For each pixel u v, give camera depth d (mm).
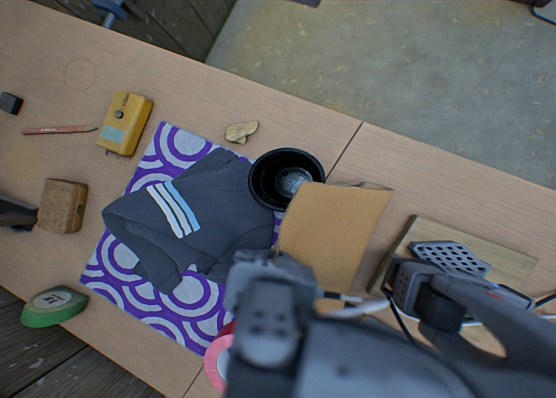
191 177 343
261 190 267
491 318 136
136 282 394
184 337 379
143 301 393
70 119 413
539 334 115
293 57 1179
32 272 441
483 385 76
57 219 390
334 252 276
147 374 397
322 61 1151
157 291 387
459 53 1033
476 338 280
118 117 356
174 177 373
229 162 350
